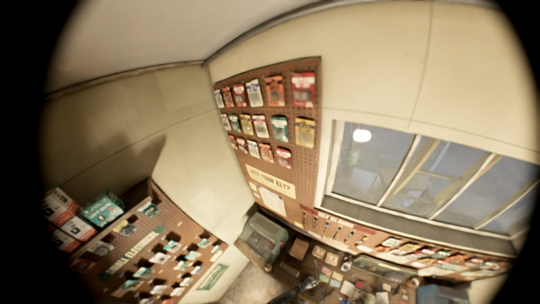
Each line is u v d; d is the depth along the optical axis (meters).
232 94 0.629
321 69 0.344
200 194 0.792
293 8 0.264
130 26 0.115
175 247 0.530
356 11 0.206
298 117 0.481
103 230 0.161
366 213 0.652
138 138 0.400
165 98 0.486
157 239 0.473
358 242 0.694
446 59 0.144
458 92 0.156
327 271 0.852
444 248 0.313
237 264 1.289
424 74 0.196
